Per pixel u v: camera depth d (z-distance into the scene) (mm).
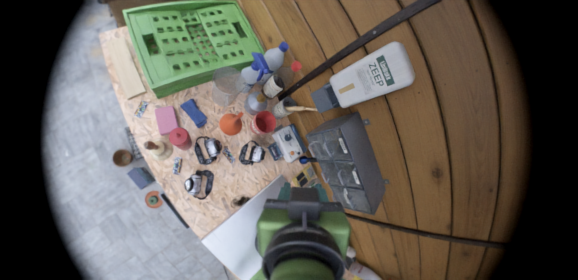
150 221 965
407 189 448
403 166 428
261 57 447
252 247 528
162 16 396
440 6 191
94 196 740
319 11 385
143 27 350
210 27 507
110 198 814
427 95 298
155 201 970
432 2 193
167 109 427
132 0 449
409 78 252
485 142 228
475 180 269
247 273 495
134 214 903
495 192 231
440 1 186
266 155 648
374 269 848
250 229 537
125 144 941
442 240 399
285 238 101
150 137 408
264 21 553
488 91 192
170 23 415
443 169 332
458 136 275
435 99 288
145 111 406
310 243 93
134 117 384
